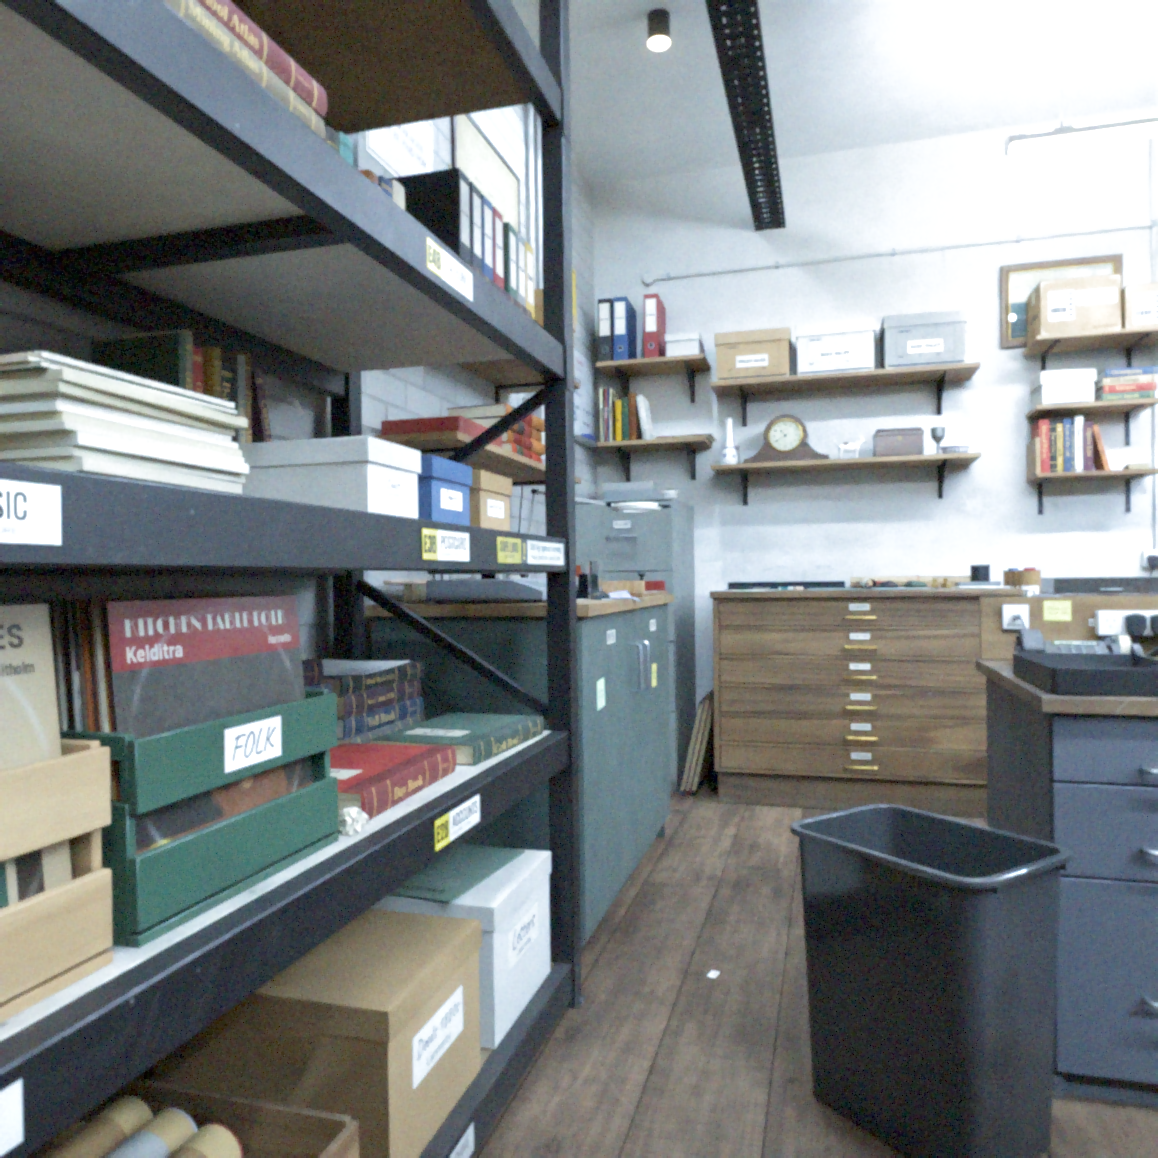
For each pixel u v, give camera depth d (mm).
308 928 985
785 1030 1864
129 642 875
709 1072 1710
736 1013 1939
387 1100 1232
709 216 4523
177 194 1135
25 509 642
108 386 769
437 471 1468
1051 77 3720
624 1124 1551
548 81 1876
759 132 3455
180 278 1448
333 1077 1256
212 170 1070
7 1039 663
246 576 1871
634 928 2417
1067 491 4070
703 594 4542
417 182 2291
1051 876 1439
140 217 1205
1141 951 1556
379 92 1933
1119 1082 1599
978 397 4173
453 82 1898
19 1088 632
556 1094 1644
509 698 2190
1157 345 3966
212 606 997
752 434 4468
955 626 3458
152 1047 758
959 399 4197
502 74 1870
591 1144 1497
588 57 3536
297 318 1676
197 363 1416
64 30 706
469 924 1531
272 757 1024
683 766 4119
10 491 631
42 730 770
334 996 1272
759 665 3670
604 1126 1546
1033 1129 1432
